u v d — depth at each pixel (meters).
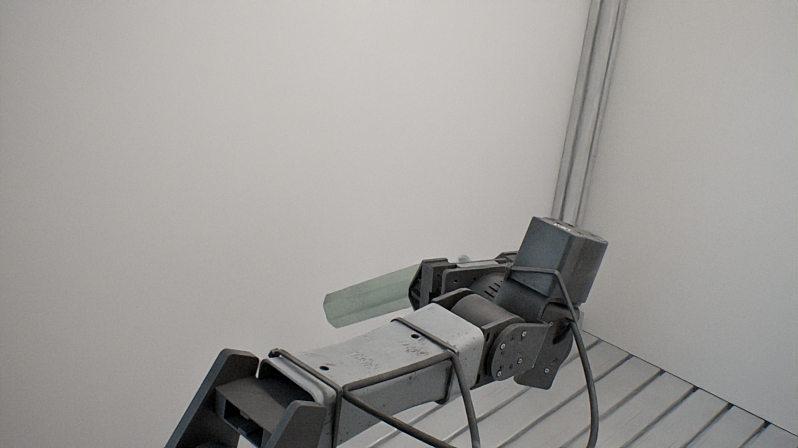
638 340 1.576
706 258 1.452
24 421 0.921
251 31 0.955
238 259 1.061
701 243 1.451
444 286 0.867
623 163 1.506
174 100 0.915
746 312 1.431
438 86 1.220
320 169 1.109
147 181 0.926
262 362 0.628
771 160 1.343
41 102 0.810
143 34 0.861
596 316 1.621
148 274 0.970
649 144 1.466
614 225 1.548
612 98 1.489
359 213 1.194
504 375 0.745
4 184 0.812
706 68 1.372
